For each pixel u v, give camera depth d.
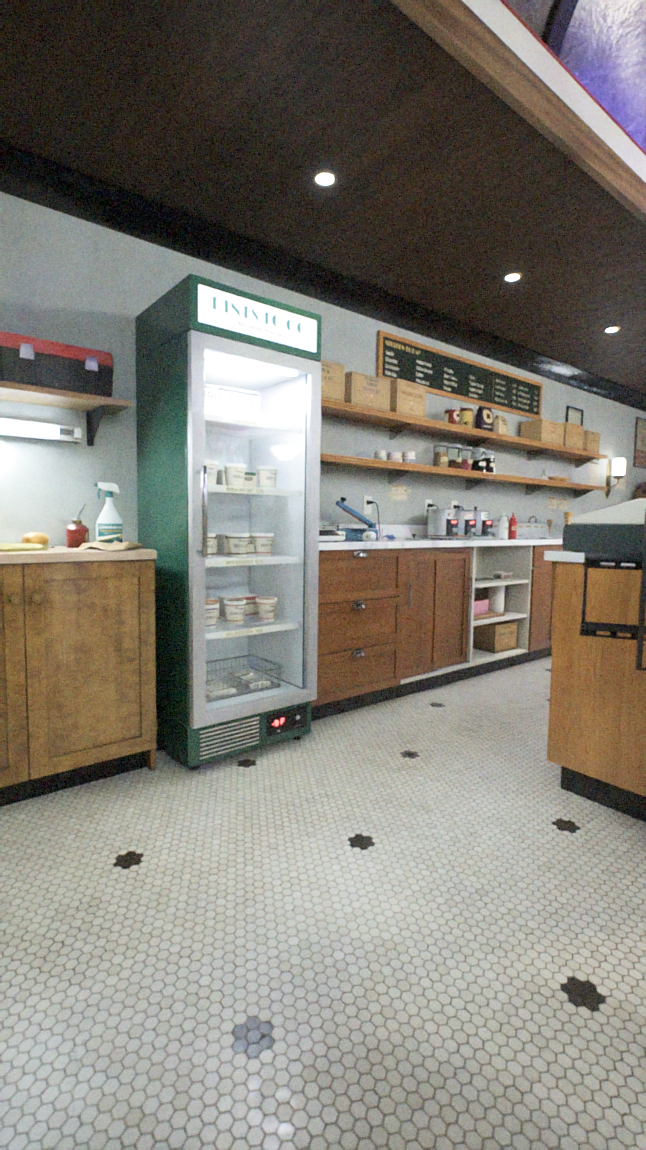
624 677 1.894
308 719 2.542
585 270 2.862
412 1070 1.014
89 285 2.304
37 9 1.442
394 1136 0.904
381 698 3.100
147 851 1.673
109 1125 0.914
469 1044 1.067
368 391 3.033
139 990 1.178
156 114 1.808
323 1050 1.050
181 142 1.940
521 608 3.966
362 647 2.894
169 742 2.310
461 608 3.476
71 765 1.990
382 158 2.009
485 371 4.035
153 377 2.287
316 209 2.342
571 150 1.943
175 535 2.176
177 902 1.451
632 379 4.954
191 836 1.756
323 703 2.737
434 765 2.300
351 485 3.309
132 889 1.500
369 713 2.919
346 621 2.805
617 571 1.898
